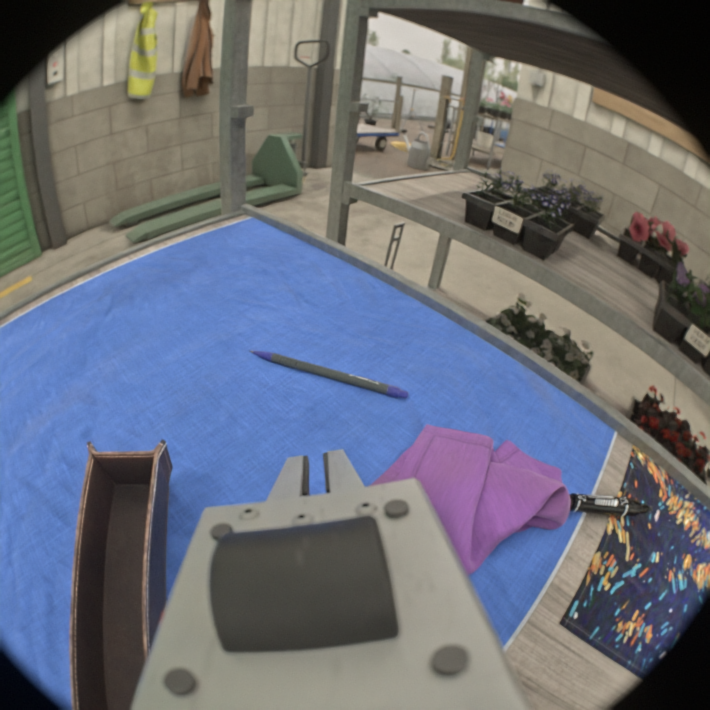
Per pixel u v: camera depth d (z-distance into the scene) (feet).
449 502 0.786
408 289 1.444
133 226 6.834
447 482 0.822
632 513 0.766
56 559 0.623
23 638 0.456
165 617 0.198
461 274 6.035
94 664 0.444
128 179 6.832
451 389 1.111
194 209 6.735
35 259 5.916
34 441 0.834
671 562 0.670
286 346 1.190
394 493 0.321
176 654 0.167
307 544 0.205
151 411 0.964
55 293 1.361
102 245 6.211
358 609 0.175
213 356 1.135
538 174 6.362
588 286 1.780
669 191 4.362
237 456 0.895
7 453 0.786
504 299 5.616
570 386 1.109
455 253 6.620
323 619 0.173
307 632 0.171
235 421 0.969
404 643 0.168
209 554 0.267
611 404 3.218
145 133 6.401
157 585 0.588
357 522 0.222
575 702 0.455
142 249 1.639
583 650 0.550
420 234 7.083
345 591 0.180
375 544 0.199
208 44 5.456
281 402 1.028
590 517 0.809
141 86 5.307
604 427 1.037
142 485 0.792
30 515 0.680
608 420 1.038
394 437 0.972
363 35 1.670
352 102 1.989
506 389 1.129
